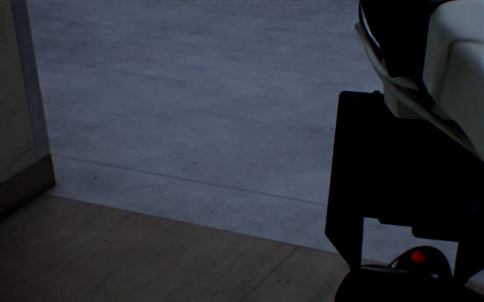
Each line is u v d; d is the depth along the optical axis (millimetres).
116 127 3936
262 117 3904
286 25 4751
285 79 4203
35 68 3419
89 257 3136
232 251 3097
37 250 3197
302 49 4474
